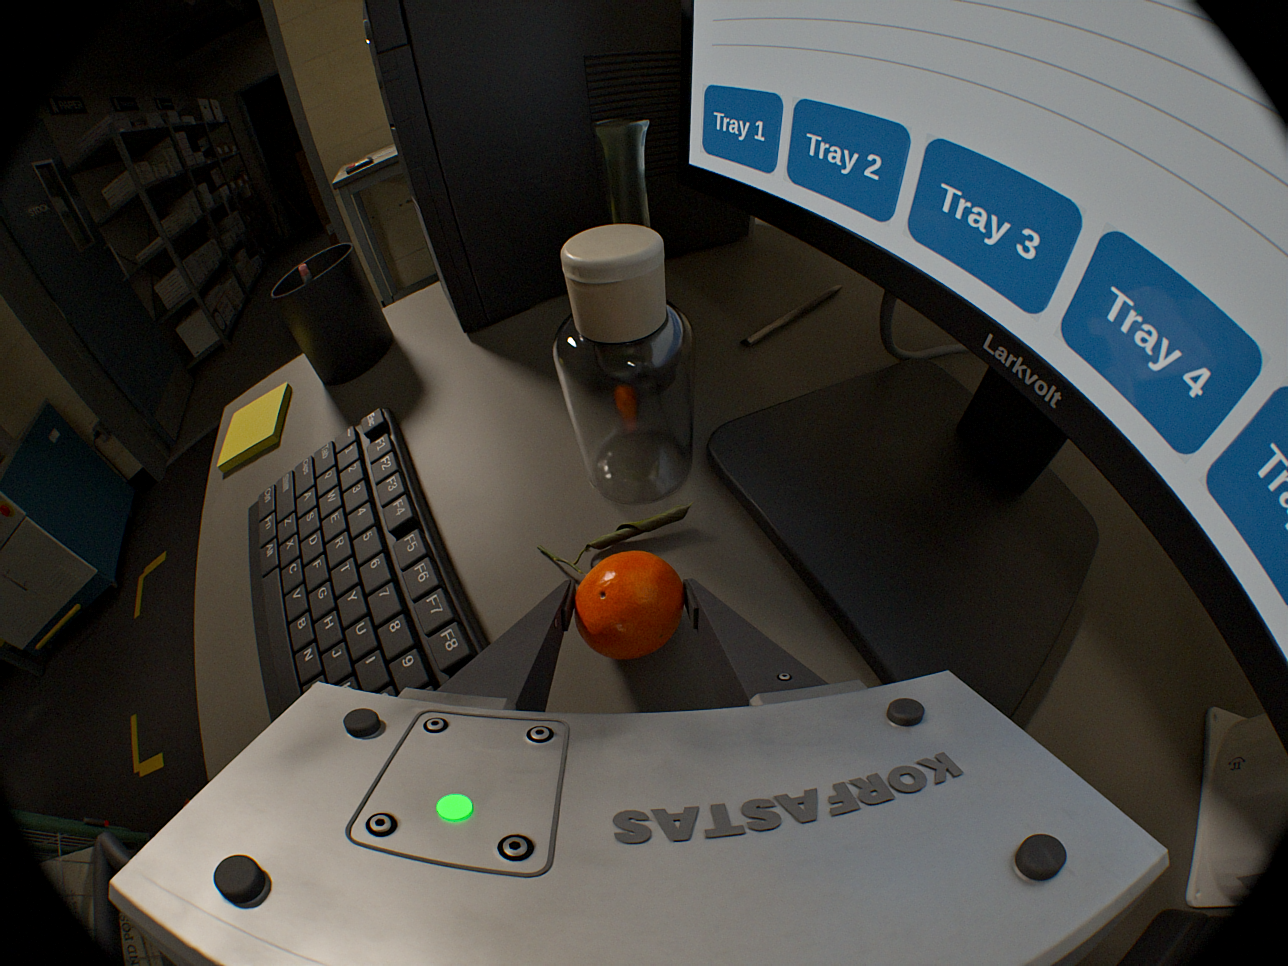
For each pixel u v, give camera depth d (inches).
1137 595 6.52
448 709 2.41
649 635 6.37
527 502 9.47
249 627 7.71
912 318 12.93
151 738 25.86
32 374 22.52
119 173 38.83
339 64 33.21
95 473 36.83
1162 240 2.21
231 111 84.30
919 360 10.78
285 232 143.05
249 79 79.34
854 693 2.57
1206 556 2.63
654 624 6.35
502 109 8.62
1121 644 5.98
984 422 8.25
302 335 10.93
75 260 27.19
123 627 34.75
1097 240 3.03
